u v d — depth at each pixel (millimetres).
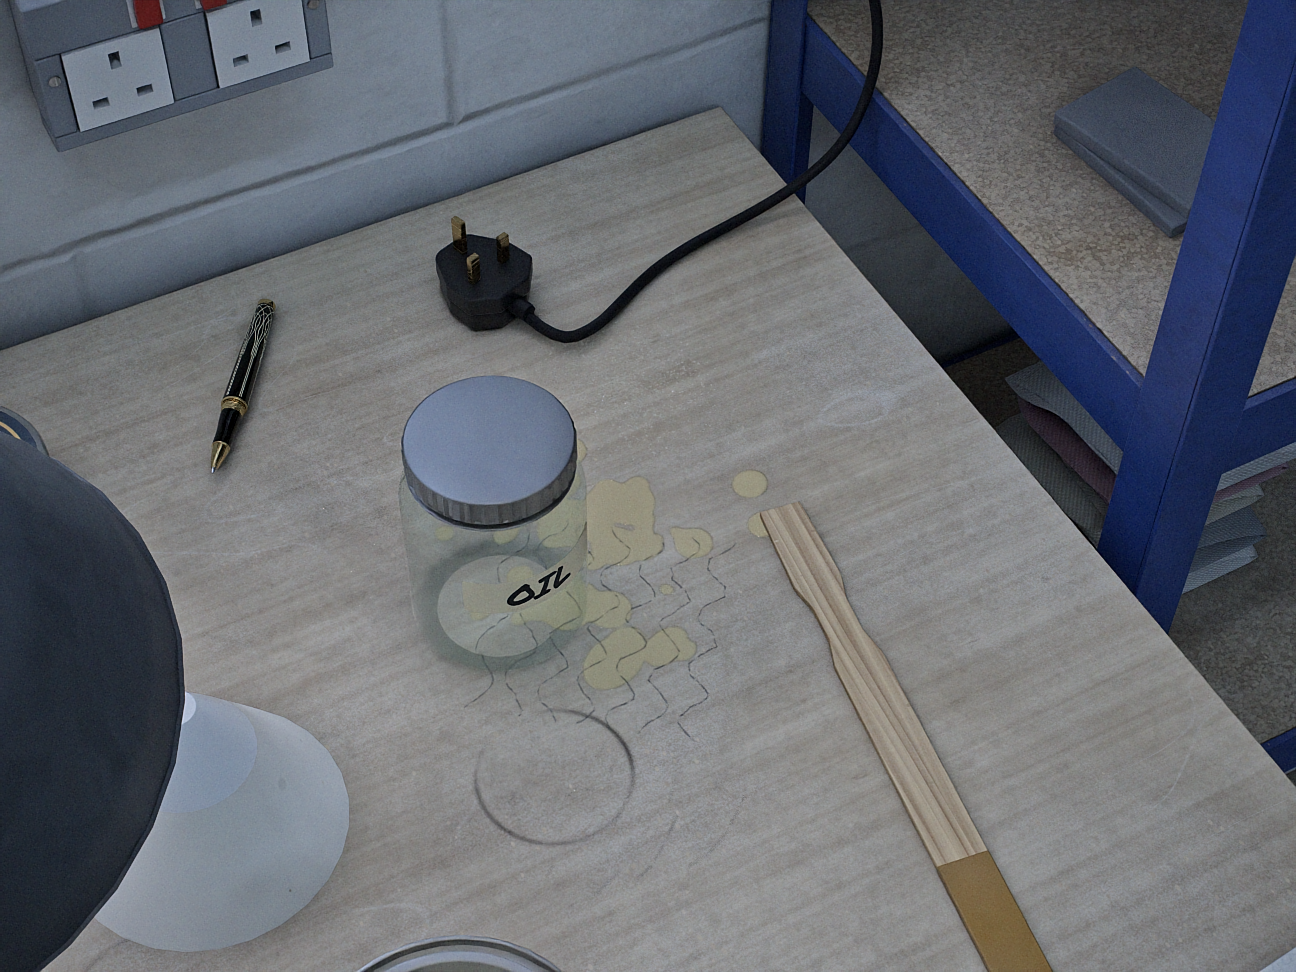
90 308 1179
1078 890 937
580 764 976
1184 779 975
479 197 1225
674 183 1235
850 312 1168
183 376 1130
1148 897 935
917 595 1042
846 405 1123
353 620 1028
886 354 1148
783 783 971
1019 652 1020
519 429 944
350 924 922
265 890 914
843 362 1143
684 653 1017
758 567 1052
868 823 958
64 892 541
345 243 1198
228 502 1074
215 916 908
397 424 1110
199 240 1183
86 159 1107
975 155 1163
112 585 560
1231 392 1019
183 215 1165
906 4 1249
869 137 1217
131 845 559
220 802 894
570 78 1233
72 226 1133
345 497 1078
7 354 1139
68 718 529
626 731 988
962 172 1154
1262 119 888
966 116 1184
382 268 1186
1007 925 921
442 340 1150
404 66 1167
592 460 1096
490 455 934
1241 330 982
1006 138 1173
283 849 917
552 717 993
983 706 1000
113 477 1084
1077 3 1252
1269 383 1055
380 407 1118
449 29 1164
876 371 1139
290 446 1099
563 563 964
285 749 934
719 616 1032
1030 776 975
